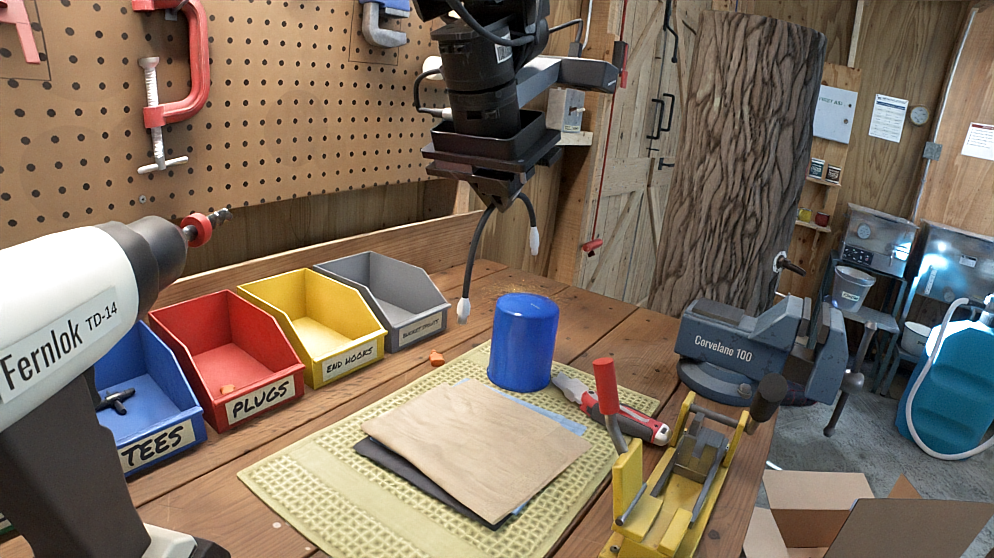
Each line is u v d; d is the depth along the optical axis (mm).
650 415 565
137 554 211
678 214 904
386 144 765
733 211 827
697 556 373
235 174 565
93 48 375
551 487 440
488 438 480
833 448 2003
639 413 530
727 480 468
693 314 639
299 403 519
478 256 1067
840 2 2595
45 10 336
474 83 370
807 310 566
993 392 1769
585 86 446
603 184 1765
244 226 696
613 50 1291
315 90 624
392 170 794
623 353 717
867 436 2098
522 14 375
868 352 2990
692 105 853
